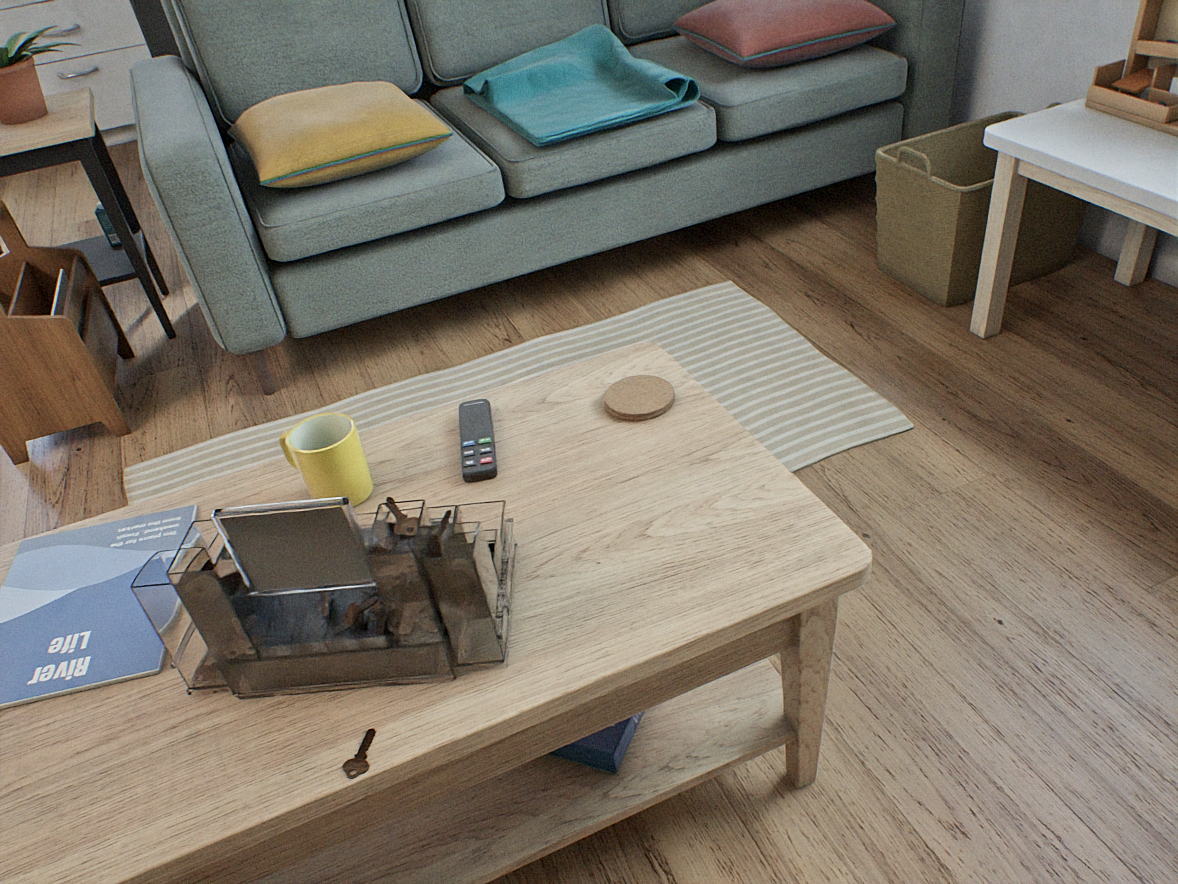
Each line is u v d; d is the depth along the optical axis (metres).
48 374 2.017
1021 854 1.165
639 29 2.635
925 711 1.341
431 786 0.956
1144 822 1.180
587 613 0.967
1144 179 1.578
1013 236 1.937
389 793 0.935
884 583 1.542
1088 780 1.232
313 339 2.422
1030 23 2.303
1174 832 1.166
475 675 0.919
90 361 2.033
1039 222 2.143
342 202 2.002
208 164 1.844
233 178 1.911
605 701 0.995
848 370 2.043
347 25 2.350
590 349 2.219
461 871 1.086
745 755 1.167
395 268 2.129
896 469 1.765
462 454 1.185
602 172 2.172
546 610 0.977
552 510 1.103
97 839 0.822
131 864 0.799
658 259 2.570
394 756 0.855
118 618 1.030
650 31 2.657
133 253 2.349
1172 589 1.467
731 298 2.331
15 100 2.170
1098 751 1.263
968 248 2.103
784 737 1.181
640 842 1.231
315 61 2.347
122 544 1.131
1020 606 1.473
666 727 1.209
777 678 1.251
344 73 2.385
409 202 2.029
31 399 2.035
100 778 0.873
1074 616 1.446
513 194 2.136
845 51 2.397
